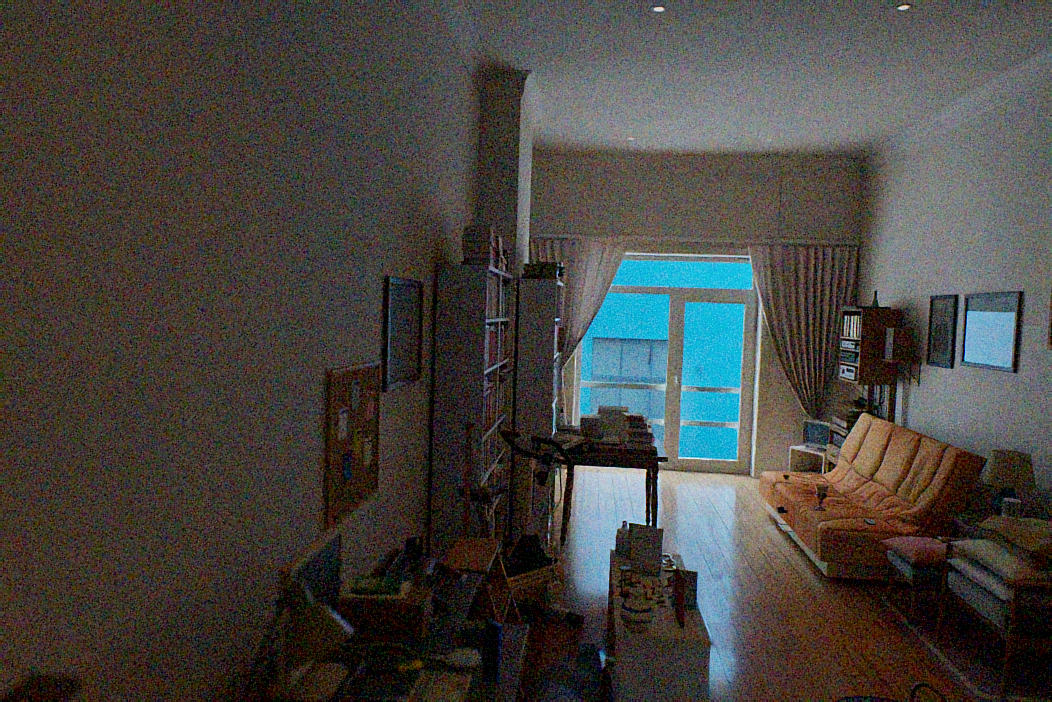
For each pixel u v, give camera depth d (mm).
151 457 1551
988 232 5448
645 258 8565
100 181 1359
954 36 4520
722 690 3607
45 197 1226
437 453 4226
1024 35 4469
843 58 4963
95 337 1362
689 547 5806
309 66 2305
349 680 2072
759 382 8299
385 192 3178
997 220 5331
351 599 2336
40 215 1216
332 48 2494
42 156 1216
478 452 4203
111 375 1411
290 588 1590
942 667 3912
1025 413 4898
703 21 4415
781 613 4570
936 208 6300
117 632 1459
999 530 3954
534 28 4612
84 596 1359
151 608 1571
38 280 1217
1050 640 3566
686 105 6199
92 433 1364
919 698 3591
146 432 1530
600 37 4727
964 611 4396
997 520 4075
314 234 2398
